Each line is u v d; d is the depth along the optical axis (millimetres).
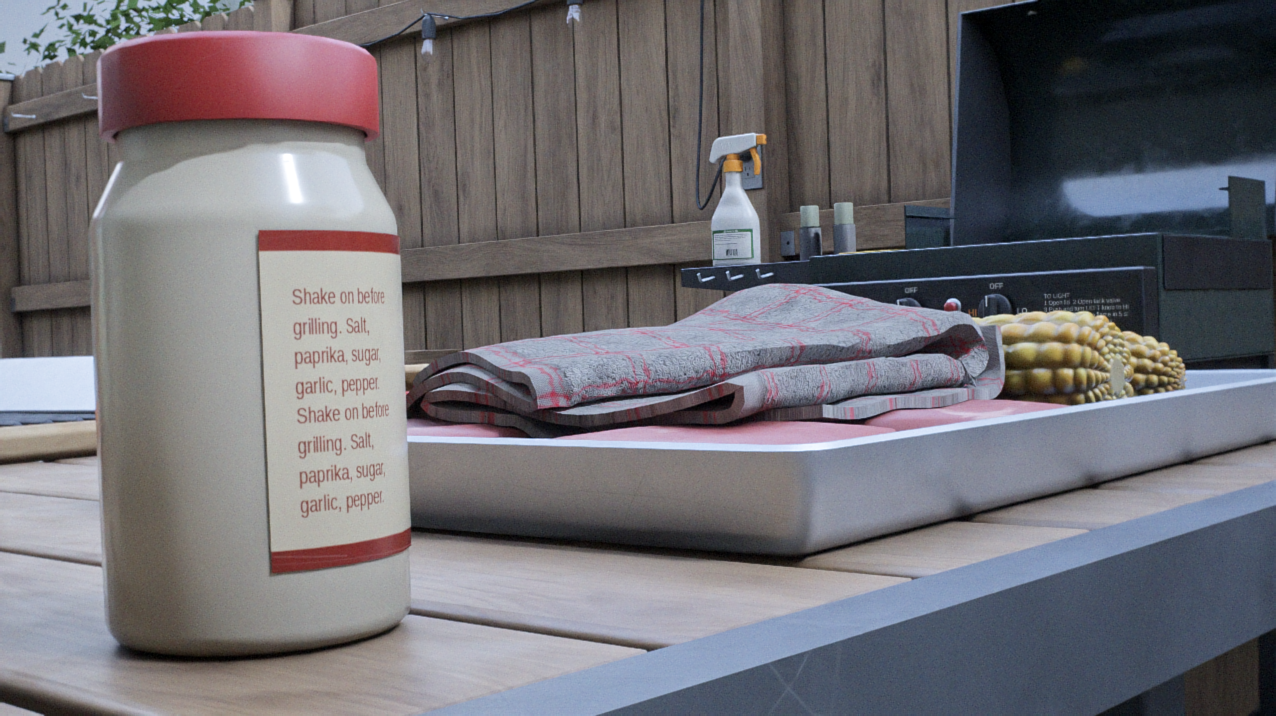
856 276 2326
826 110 3257
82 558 379
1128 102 2719
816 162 3277
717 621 263
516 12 3861
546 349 492
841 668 241
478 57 3961
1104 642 312
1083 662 305
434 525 400
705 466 335
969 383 532
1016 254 2148
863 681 246
